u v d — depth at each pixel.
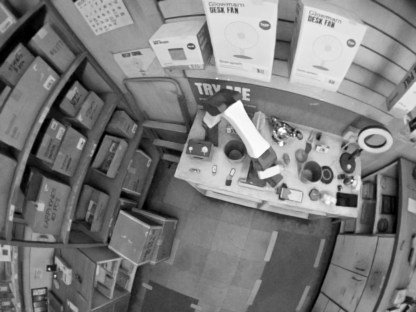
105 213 1.239
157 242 1.293
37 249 0.783
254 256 1.411
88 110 0.933
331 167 0.756
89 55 0.706
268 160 0.548
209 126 0.792
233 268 1.405
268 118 0.892
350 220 1.137
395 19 0.130
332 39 0.211
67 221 0.803
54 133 0.729
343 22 0.165
